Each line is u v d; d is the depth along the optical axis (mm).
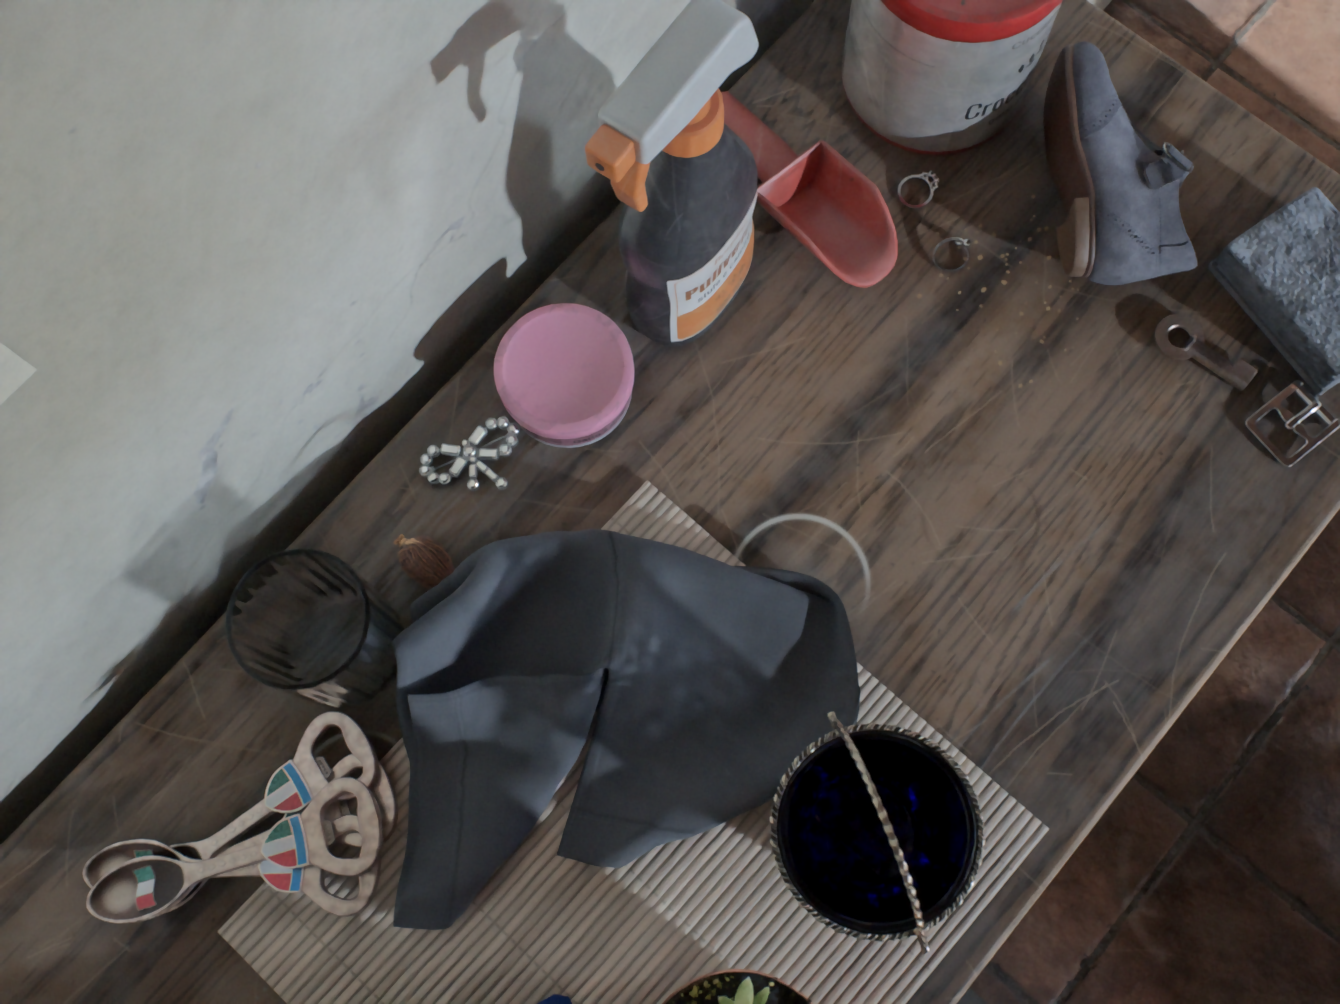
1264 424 768
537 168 737
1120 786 718
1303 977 1424
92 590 658
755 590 725
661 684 711
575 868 705
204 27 463
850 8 781
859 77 786
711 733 718
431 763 715
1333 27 1717
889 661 736
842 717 707
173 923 706
